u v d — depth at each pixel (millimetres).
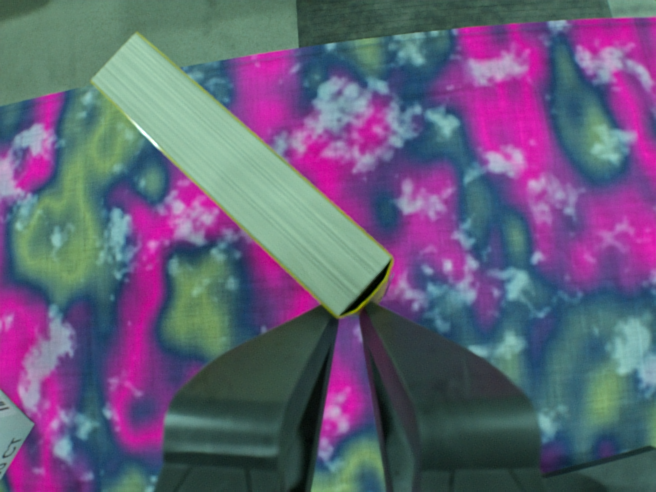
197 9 1317
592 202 287
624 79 294
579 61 299
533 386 277
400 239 298
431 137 304
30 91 1352
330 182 308
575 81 298
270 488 66
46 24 1382
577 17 1175
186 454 69
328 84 317
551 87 299
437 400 72
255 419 70
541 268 285
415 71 311
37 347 317
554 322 280
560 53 302
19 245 329
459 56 309
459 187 298
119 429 302
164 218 318
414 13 1228
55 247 325
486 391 74
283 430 71
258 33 1282
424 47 313
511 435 67
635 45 296
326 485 283
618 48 297
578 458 268
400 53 314
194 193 318
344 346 293
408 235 297
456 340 286
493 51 307
